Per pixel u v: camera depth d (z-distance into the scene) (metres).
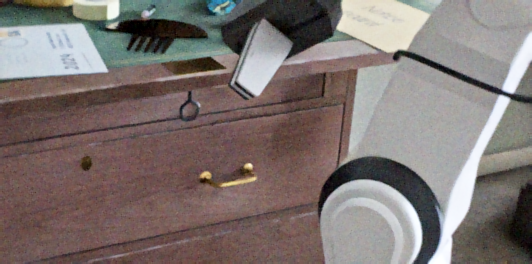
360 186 0.969
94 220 1.414
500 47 0.858
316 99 1.534
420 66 0.928
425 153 0.965
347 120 1.585
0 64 0.954
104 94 0.926
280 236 1.615
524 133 2.553
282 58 0.735
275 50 0.733
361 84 2.188
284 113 1.515
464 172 0.974
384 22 1.180
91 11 1.106
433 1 1.298
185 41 1.060
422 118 0.953
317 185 1.610
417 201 0.966
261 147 1.517
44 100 0.896
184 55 1.016
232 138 1.482
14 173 1.316
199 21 1.132
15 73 0.934
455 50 0.886
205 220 1.520
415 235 0.958
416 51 0.916
